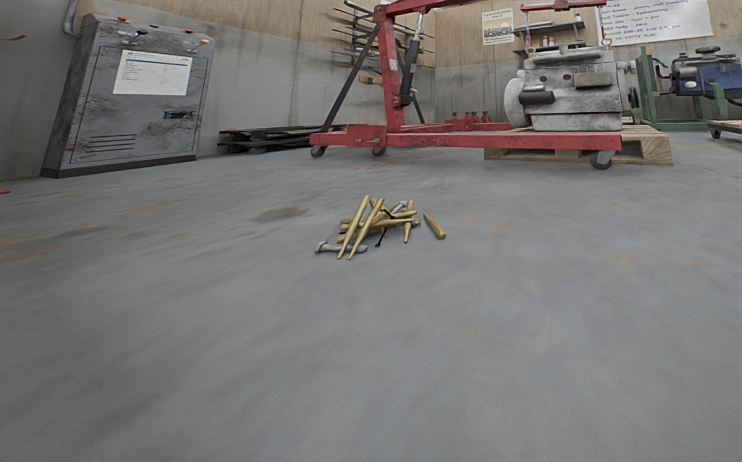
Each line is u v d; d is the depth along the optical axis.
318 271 0.367
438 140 1.111
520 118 1.311
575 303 0.290
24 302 0.324
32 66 1.170
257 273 0.368
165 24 1.541
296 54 2.173
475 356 0.231
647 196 0.620
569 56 1.265
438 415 0.187
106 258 0.424
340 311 0.290
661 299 0.291
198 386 0.214
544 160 1.076
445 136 1.102
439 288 0.323
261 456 0.168
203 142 1.626
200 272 0.375
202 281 0.354
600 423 0.179
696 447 0.165
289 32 2.144
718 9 2.732
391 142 1.197
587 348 0.235
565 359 0.226
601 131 1.199
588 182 0.752
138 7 1.458
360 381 0.213
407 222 0.480
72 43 1.264
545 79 1.343
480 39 3.695
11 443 0.180
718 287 0.307
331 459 0.165
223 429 0.184
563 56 1.273
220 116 1.710
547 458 0.162
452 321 0.271
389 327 0.266
